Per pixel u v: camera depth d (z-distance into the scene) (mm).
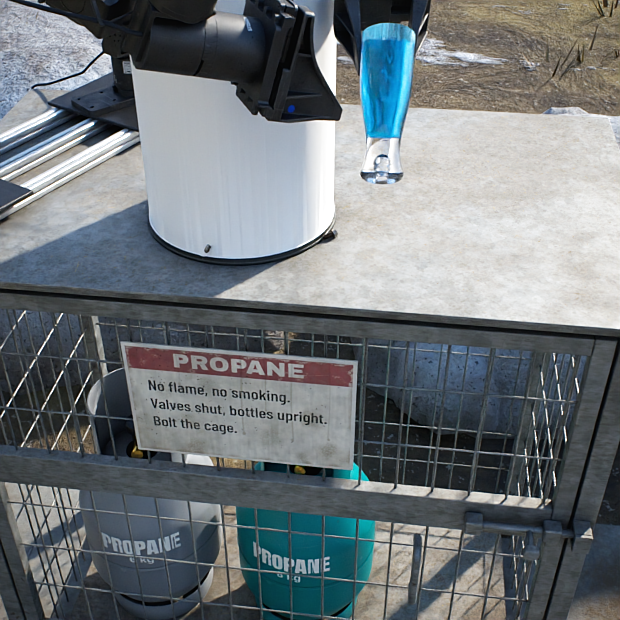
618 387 1034
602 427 1074
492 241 1093
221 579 1804
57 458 1255
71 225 1131
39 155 1260
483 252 1073
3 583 1457
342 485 1210
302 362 1076
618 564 1887
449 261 1057
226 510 1950
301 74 792
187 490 1252
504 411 2175
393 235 1106
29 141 1329
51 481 1283
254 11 773
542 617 1312
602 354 1009
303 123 981
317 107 820
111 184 1219
